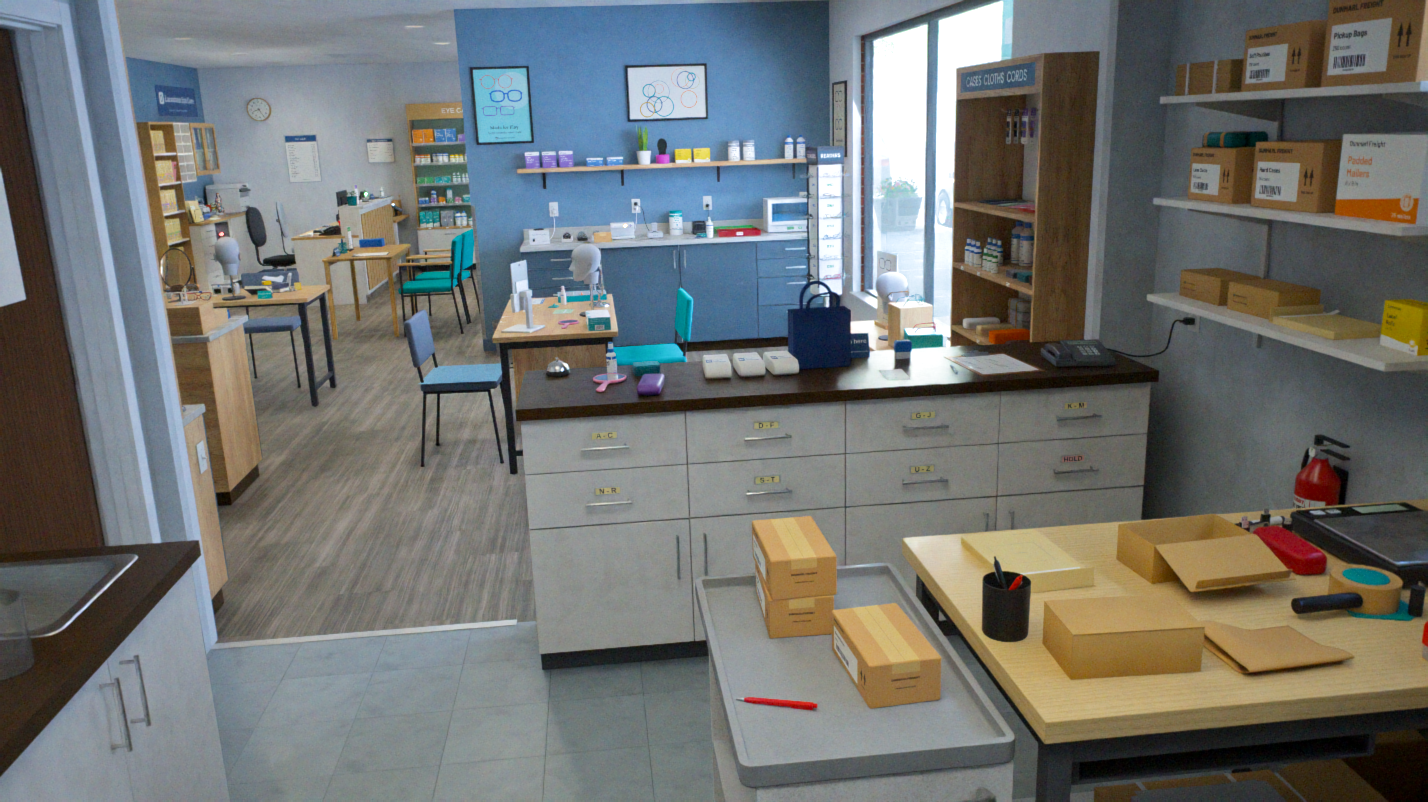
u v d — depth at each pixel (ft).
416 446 20.722
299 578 14.662
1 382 10.902
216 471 17.482
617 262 27.593
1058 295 13.555
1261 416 10.840
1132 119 12.241
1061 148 13.098
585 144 28.565
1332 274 9.671
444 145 47.159
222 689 11.752
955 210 16.282
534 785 9.827
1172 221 12.278
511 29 27.658
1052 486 11.795
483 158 28.360
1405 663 5.646
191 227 40.198
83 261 10.852
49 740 5.914
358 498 17.841
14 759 5.412
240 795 9.831
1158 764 5.715
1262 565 6.510
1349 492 9.622
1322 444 9.648
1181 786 7.779
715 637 6.484
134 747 6.938
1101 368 11.696
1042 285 13.499
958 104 15.896
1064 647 5.660
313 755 10.430
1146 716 5.275
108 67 10.918
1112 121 12.220
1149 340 12.926
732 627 6.792
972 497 11.769
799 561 6.510
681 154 28.479
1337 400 9.706
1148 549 6.706
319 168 46.824
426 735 10.709
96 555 7.780
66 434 11.118
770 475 11.393
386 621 13.266
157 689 7.337
